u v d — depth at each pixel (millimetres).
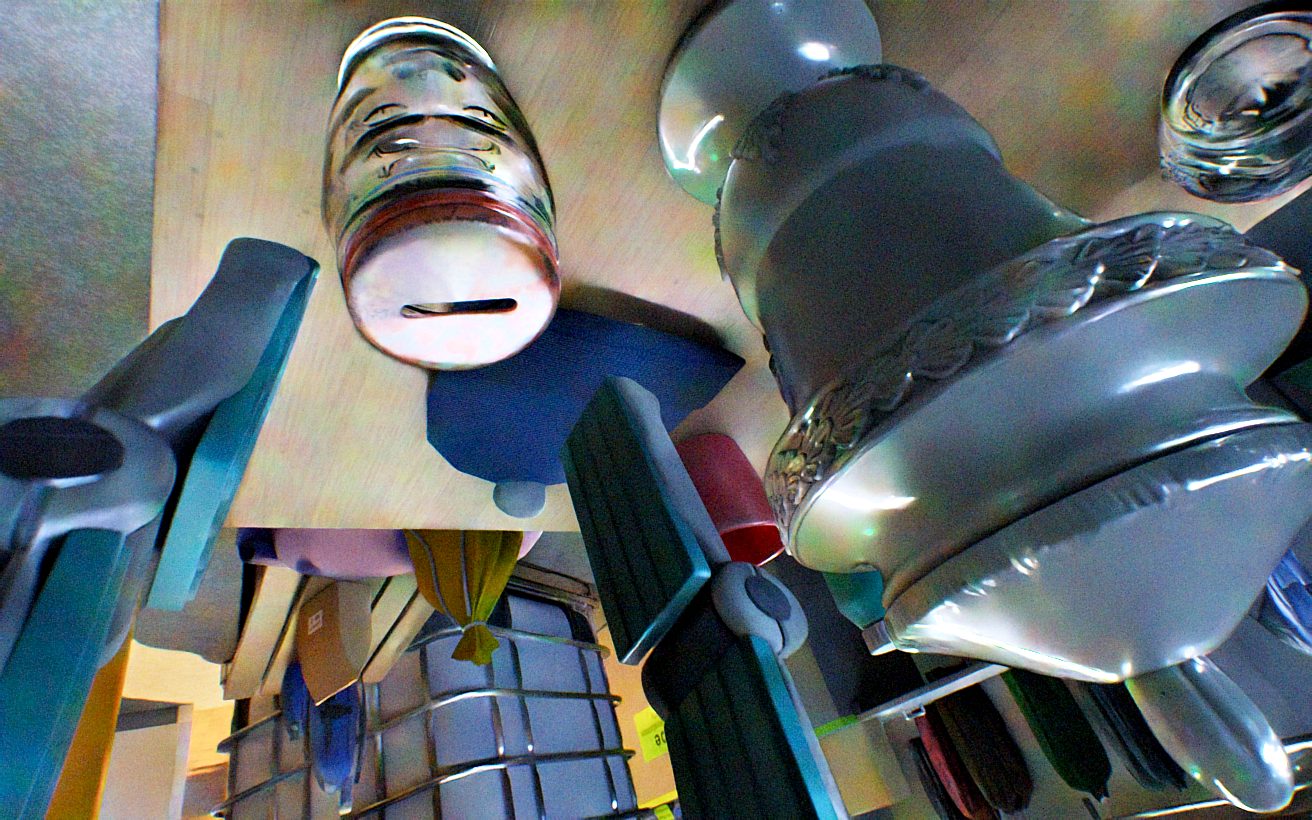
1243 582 142
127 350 1242
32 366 1215
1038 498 139
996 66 323
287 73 236
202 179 258
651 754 3042
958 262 164
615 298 380
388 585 1382
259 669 1550
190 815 4311
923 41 300
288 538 1058
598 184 313
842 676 2362
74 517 53
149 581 1910
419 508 506
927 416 144
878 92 210
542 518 579
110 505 55
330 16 226
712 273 386
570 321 363
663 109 281
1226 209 489
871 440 150
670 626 111
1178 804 3023
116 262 1096
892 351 152
